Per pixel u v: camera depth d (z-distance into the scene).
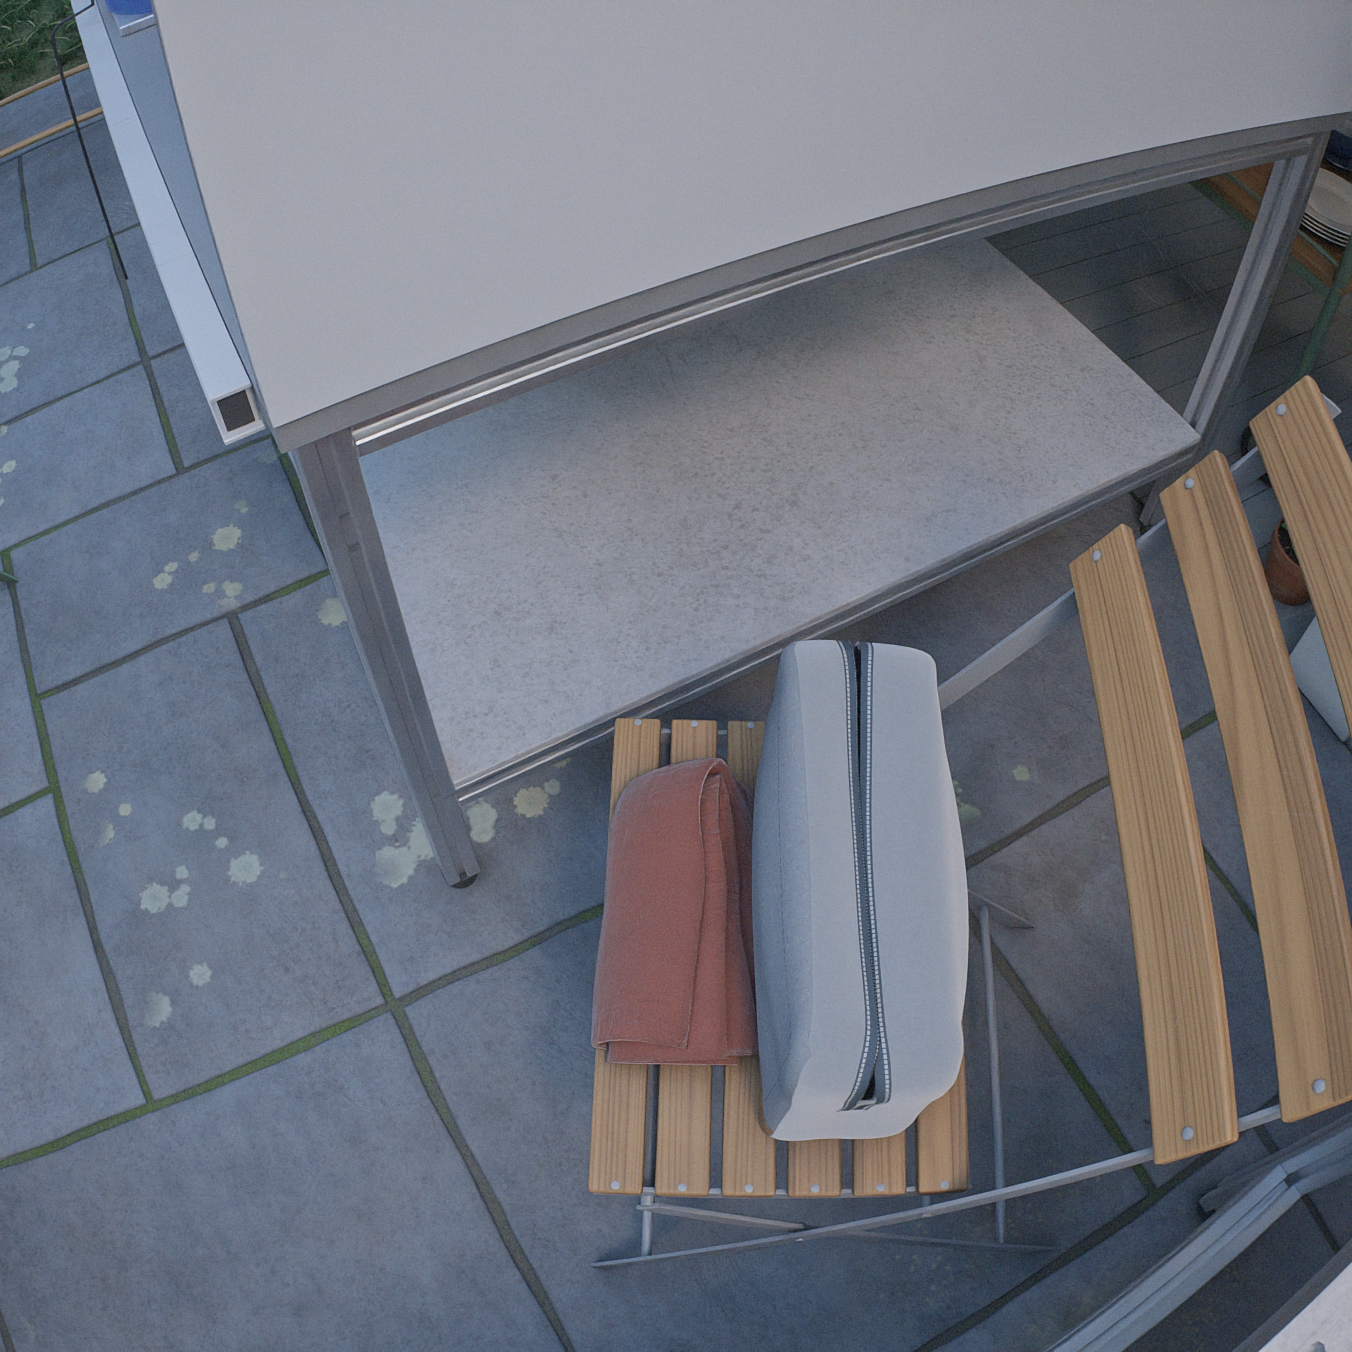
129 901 1.352
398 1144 1.196
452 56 0.585
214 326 0.789
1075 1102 1.205
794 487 1.396
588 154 0.682
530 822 1.414
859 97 0.742
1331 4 0.865
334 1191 1.163
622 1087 0.797
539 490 1.398
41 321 1.991
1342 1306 0.430
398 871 1.379
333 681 1.530
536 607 1.302
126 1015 1.271
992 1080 1.161
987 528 1.360
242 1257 1.113
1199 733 1.468
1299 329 1.949
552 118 0.649
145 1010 1.274
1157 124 0.902
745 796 0.899
